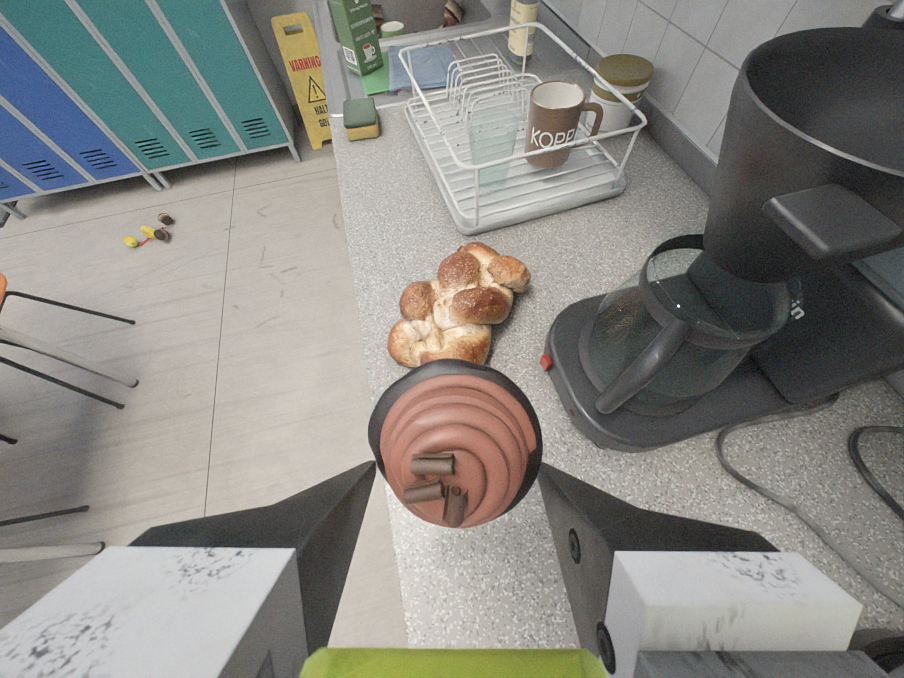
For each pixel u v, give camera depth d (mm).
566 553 92
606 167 574
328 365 1446
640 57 570
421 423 100
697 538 71
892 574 299
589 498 91
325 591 79
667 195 547
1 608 1077
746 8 427
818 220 117
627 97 559
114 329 1589
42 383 1467
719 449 351
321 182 2048
